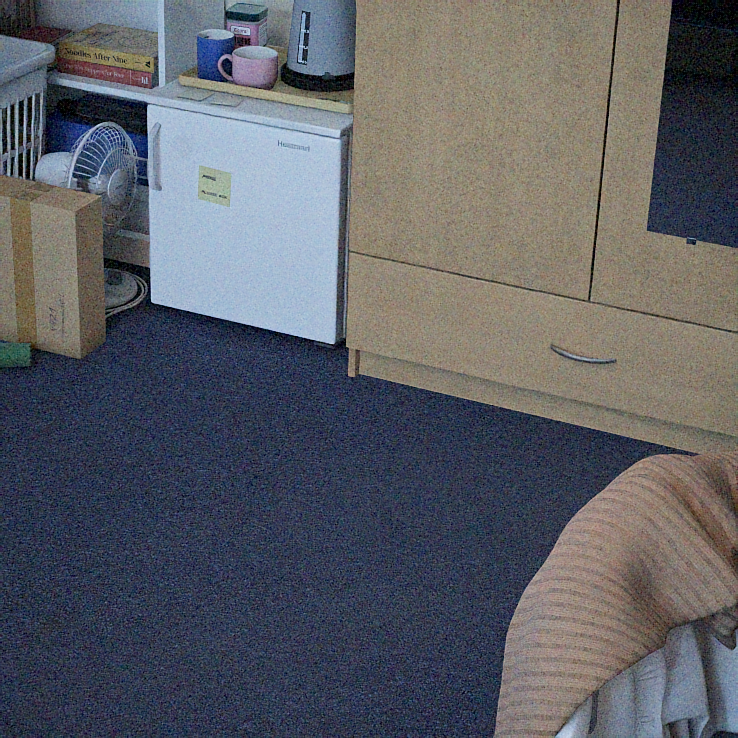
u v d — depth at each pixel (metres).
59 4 4.312
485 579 3.074
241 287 3.840
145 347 3.823
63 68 4.111
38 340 3.786
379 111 3.442
